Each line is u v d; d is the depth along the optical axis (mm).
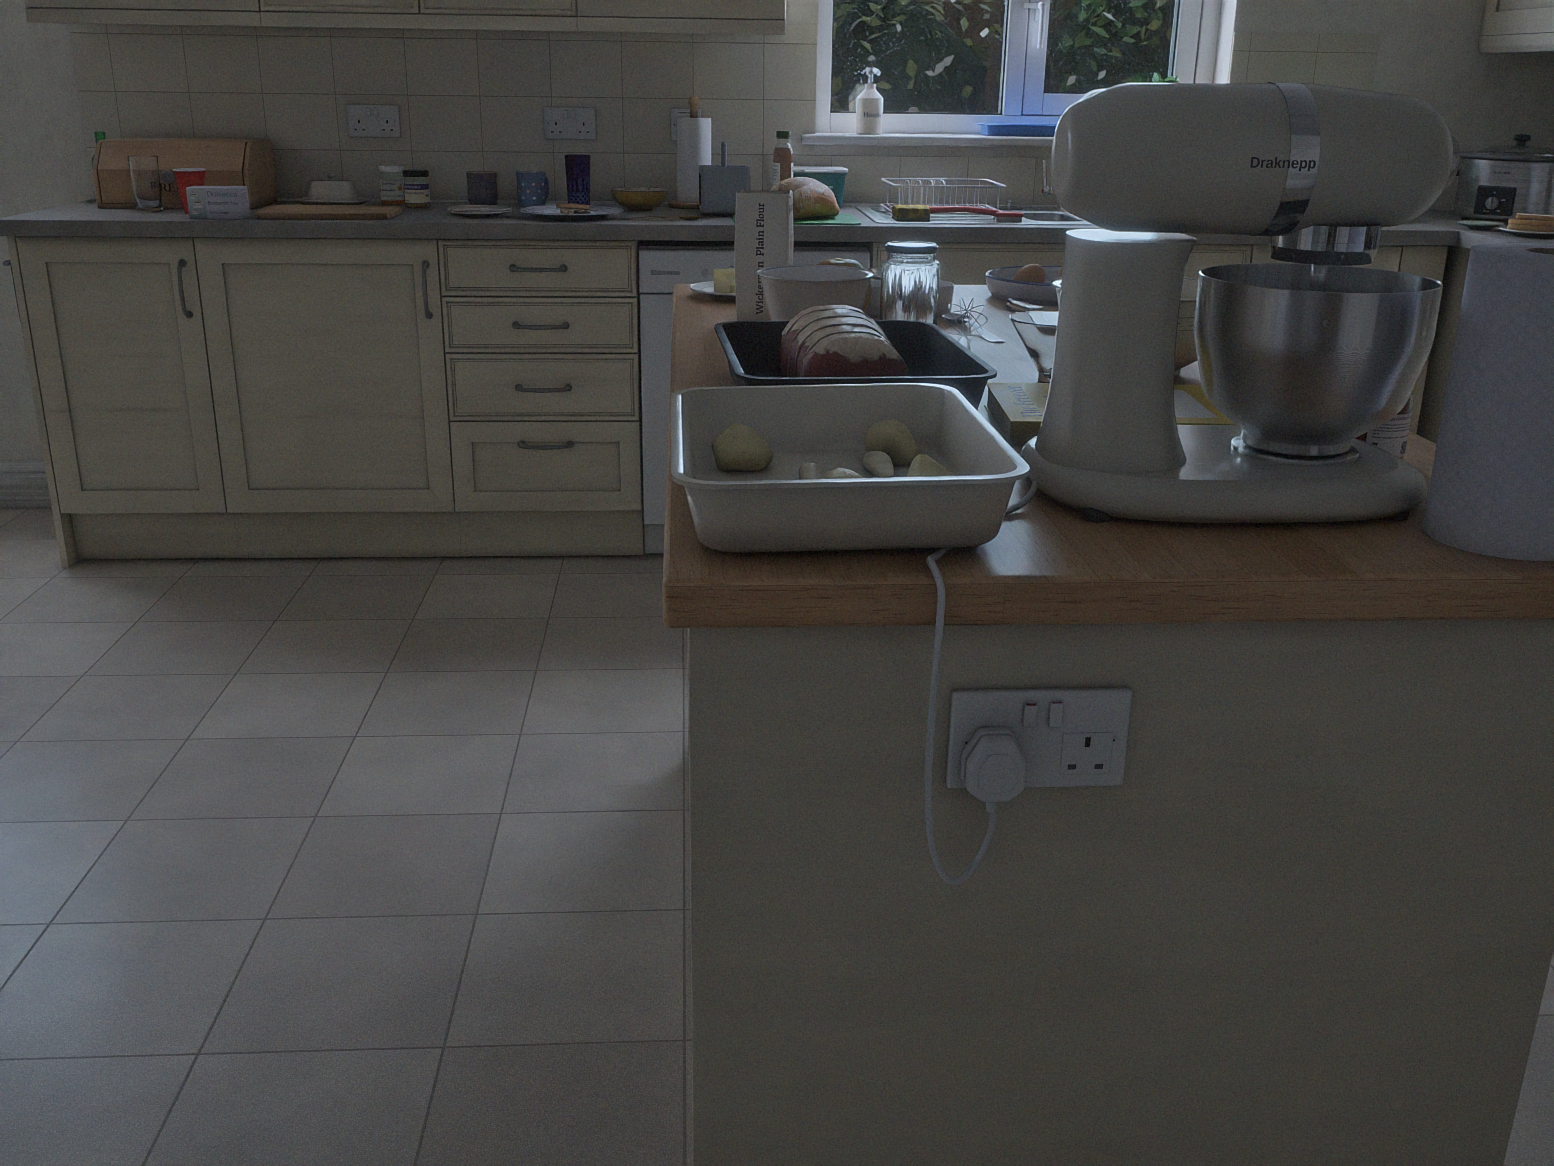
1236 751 1165
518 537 3912
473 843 2468
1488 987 1262
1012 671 1128
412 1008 2030
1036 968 1225
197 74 3933
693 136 3928
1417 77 4147
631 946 2182
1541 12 3819
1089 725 1139
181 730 2874
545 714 2969
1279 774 1175
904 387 1397
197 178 3615
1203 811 1183
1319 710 1157
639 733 2889
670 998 2060
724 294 2320
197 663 3200
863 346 1526
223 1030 1978
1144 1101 1282
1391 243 3685
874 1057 1247
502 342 3669
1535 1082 1911
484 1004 2041
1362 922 1230
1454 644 1144
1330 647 1138
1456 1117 1310
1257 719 1156
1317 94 1155
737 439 1314
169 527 3841
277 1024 1992
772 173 3869
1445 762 1181
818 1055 1242
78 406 3664
